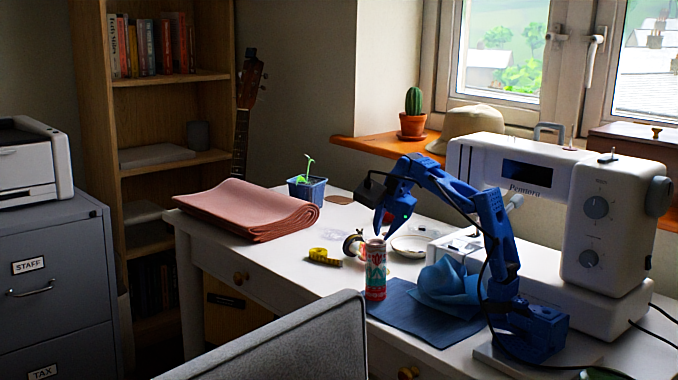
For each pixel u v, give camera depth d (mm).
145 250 2310
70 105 2297
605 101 1704
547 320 945
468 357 998
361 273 1300
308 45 2087
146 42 2219
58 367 1815
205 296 2199
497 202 994
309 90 2125
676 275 1331
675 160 1337
